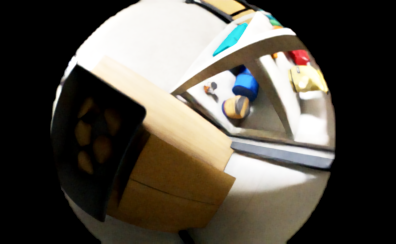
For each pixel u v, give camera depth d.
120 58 0.458
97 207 0.189
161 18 0.503
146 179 0.256
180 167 0.293
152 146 0.258
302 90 0.259
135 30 0.451
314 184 0.189
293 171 0.305
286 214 0.230
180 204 0.301
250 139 0.563
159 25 0.513
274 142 0.440
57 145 0.135
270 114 0.521
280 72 0.240
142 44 0.499
